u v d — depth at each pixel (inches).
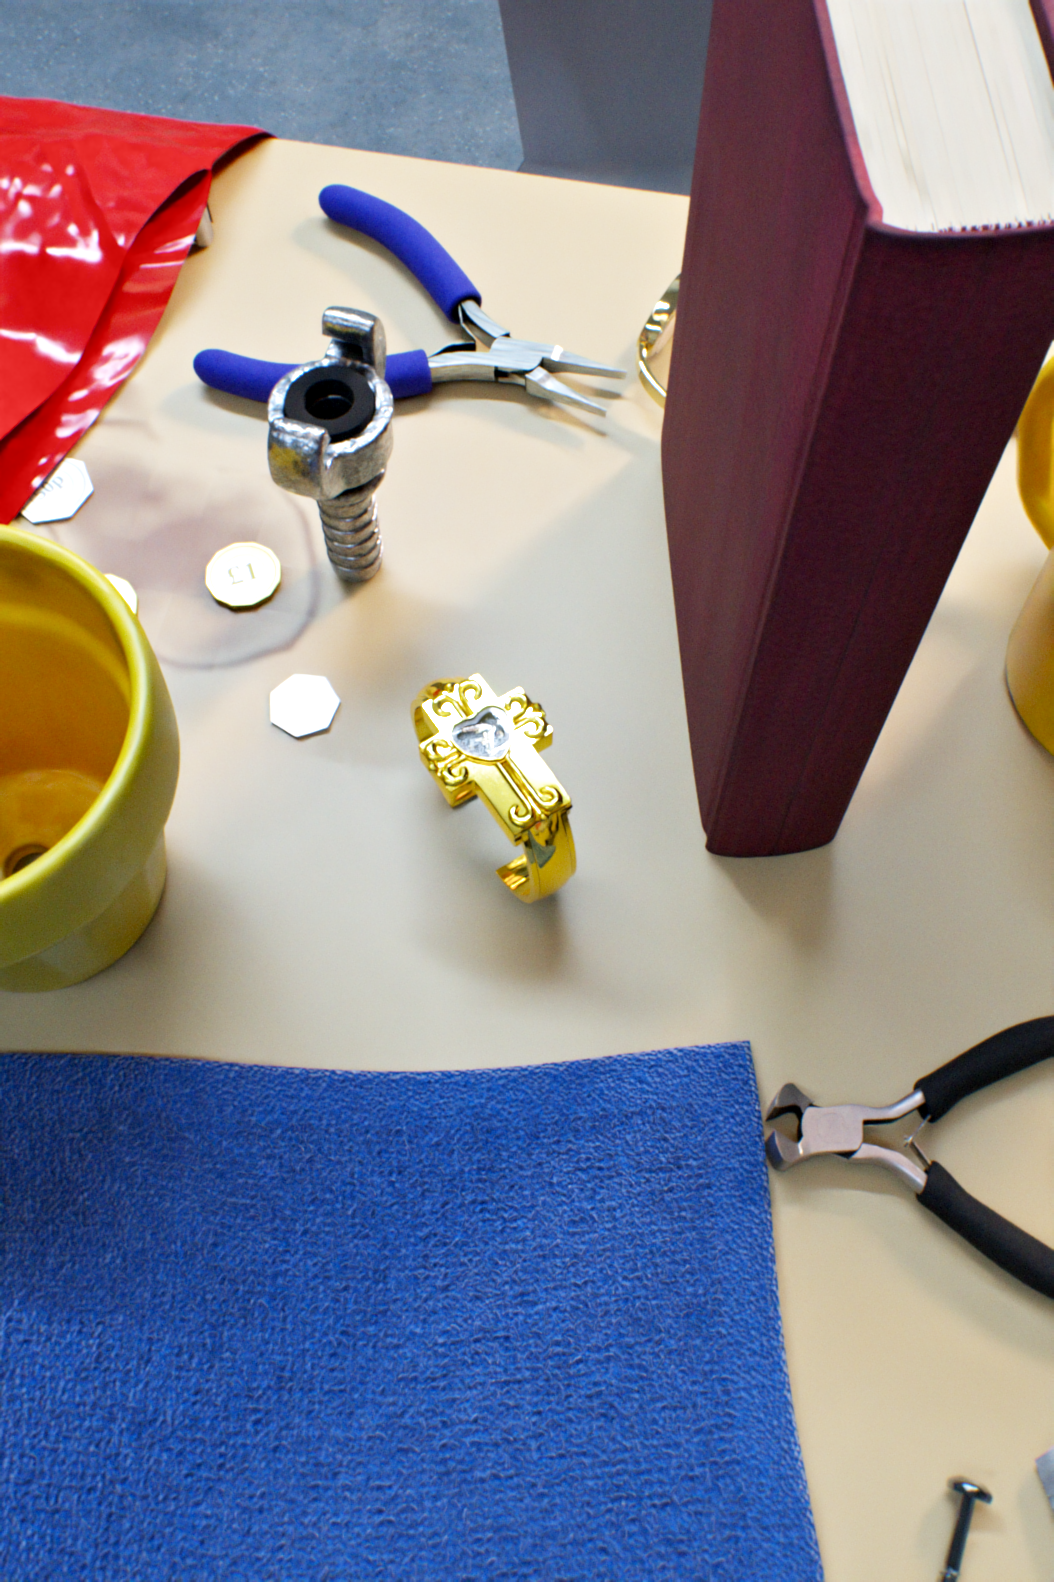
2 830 16.05
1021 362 9.56
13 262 19.54
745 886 16.14
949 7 9.60
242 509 18.46
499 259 20.37
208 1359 13.83
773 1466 13.35
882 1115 14.61
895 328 9.14
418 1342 13.89
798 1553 13.04
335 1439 13.52
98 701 15.01
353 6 66.58
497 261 20.36
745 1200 14.43
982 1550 13.23
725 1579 13.01
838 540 11.08
